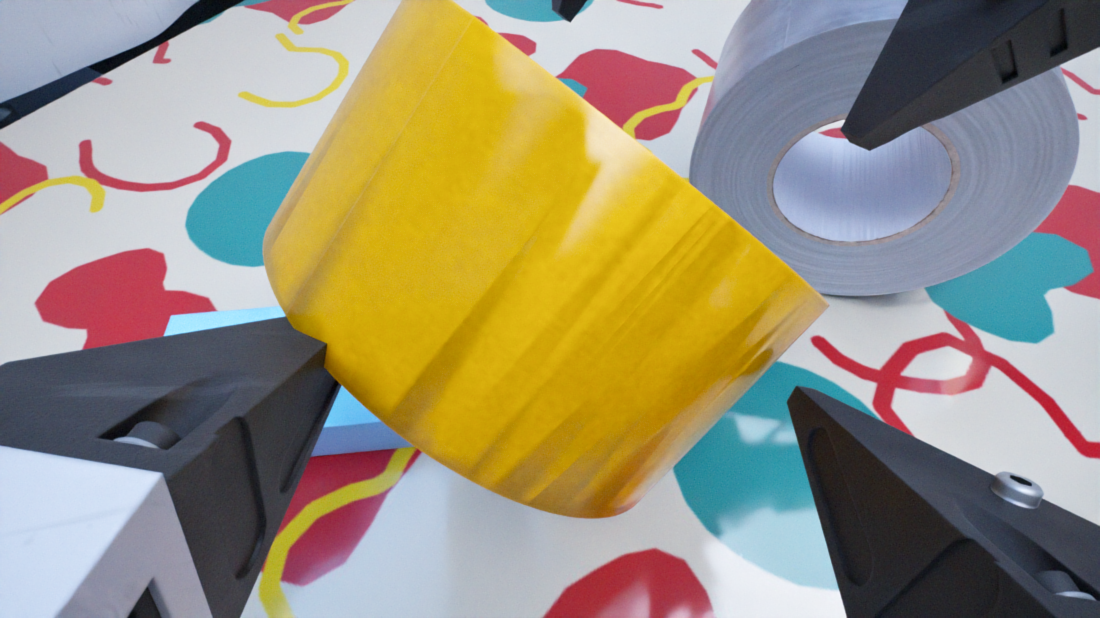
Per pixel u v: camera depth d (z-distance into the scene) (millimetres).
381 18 456
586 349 88
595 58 414
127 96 394
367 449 232
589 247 83
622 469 105
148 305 281
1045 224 307
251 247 304
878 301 277
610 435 97
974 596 71
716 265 85
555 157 80
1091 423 236
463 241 86
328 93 392
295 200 109
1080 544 76
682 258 84
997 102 187
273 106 383
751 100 215
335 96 390
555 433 94
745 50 223
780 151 227
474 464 95
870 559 90
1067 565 70
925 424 237
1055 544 75
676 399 98
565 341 88
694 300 87
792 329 103
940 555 76
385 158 92
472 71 84
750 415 241
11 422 59
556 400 92
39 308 281
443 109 86
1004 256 293
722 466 228
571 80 397
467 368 90
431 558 208
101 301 283
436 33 89
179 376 75
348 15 459
